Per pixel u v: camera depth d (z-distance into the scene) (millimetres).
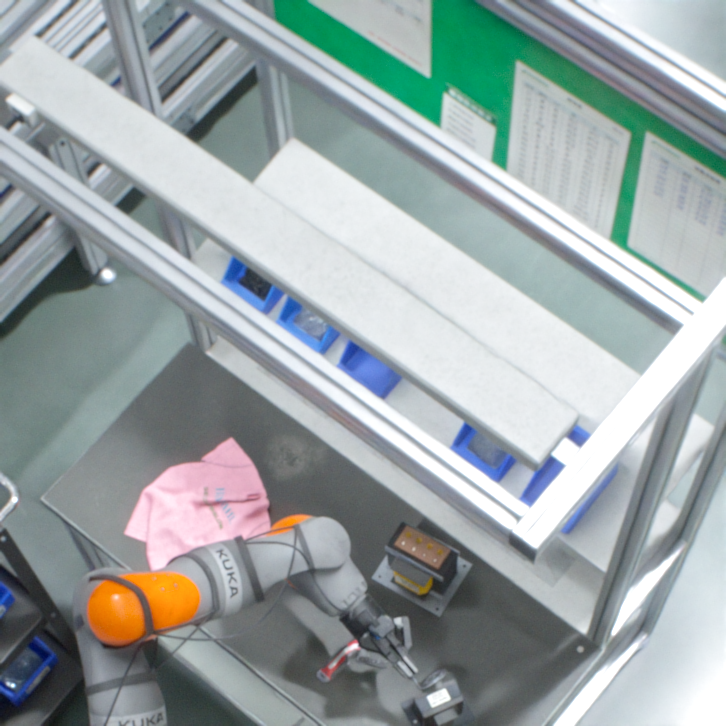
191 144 2122
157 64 3931
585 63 2222
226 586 2839
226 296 2038
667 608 3978
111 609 2710
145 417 3378
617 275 2018
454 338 2014
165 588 2743
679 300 2003
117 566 4088
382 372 2976
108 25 2435
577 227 2042
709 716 3891
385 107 2121
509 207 2058
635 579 3244
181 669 3997
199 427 3364
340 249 2061
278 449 3340
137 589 2710
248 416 3366
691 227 2381
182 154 2118
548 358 2941
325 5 2582
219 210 2088
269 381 3388
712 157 2210
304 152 3090
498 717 3144
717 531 4032
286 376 2031
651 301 2005
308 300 2045
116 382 4245
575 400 2919
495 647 3187
